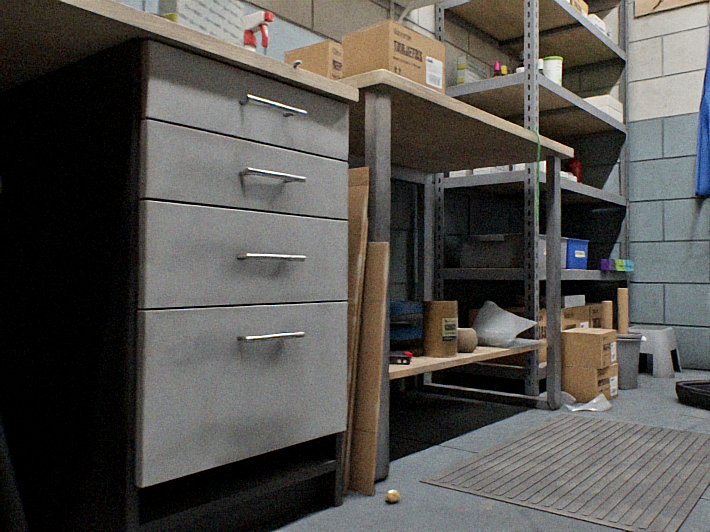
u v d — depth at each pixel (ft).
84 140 3.134
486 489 4.214
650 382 8.583
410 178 7.581
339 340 3.844
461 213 8.948
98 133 3.051
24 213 3.533
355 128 5.572
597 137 10.725
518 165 7.864
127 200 2.876
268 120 3.418
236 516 3.467
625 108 10.457
